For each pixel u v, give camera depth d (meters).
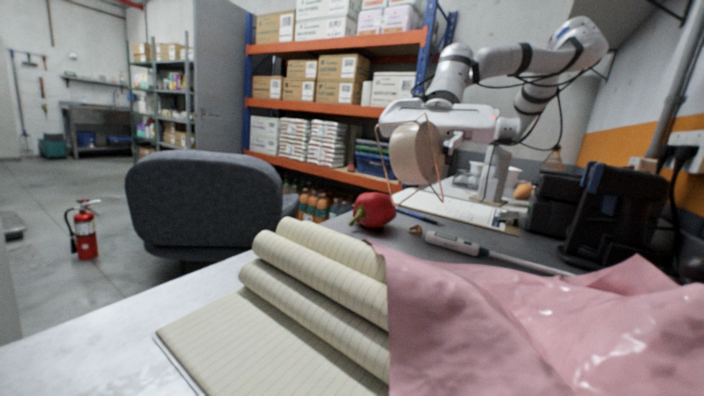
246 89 2.605
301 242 0.303
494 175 1.046
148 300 0.274
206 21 2.293
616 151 1.023
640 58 1.020
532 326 0.294
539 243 0.555
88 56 4.697
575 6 1.028
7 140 3.907
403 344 0.189
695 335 0.209
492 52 0.600
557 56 0.606
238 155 1.530
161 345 0.223
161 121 4.720
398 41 1.733
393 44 1.758
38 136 4.413
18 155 4.022
